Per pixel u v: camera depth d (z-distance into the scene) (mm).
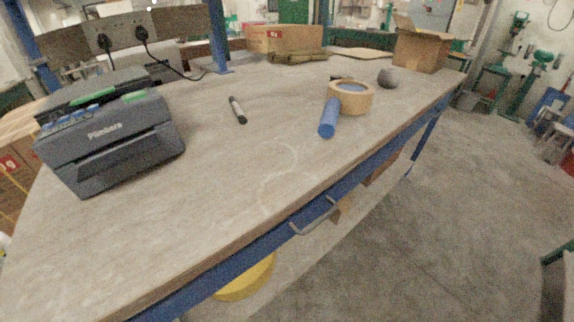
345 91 363
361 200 953
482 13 1771
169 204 215
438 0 2191
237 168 265
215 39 611
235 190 233
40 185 234
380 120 372
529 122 1938
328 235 808
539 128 1823
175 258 164
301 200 234
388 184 1033
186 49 1826
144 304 144
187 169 264
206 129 353
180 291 222
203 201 219
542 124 1640
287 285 651
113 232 181
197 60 1052
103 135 198
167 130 255
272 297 618
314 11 1186
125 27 412
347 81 418
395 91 515
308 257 734
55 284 129
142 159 248
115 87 225
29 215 187
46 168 268
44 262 143
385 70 495
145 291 139
